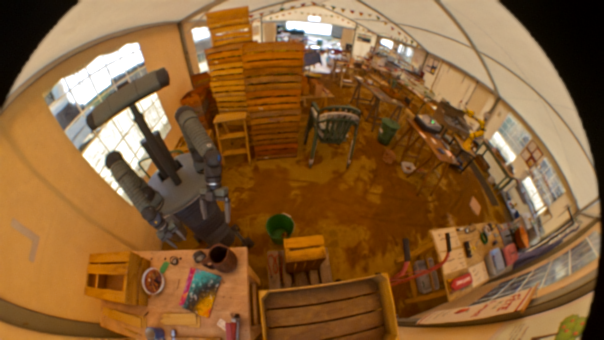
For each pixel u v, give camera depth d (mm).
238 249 984
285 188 2253
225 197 677
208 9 1025
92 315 672
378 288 693
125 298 631
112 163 470
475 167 2944
